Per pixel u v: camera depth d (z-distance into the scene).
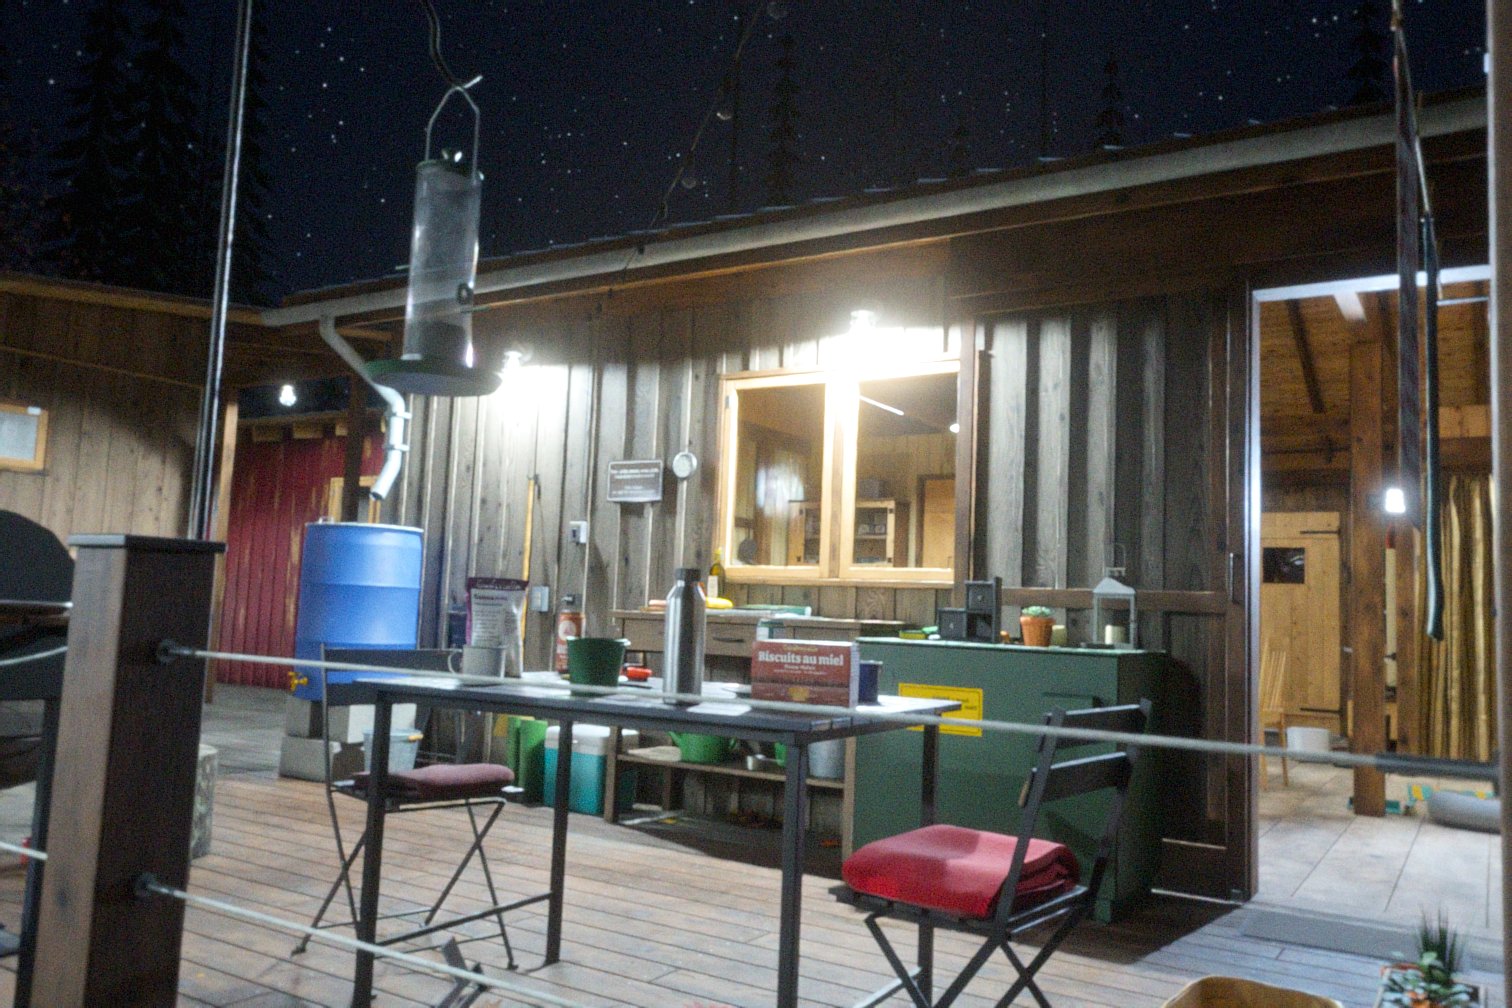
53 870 1.071
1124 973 3.010
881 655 3.969
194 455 7.467
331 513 10.669
